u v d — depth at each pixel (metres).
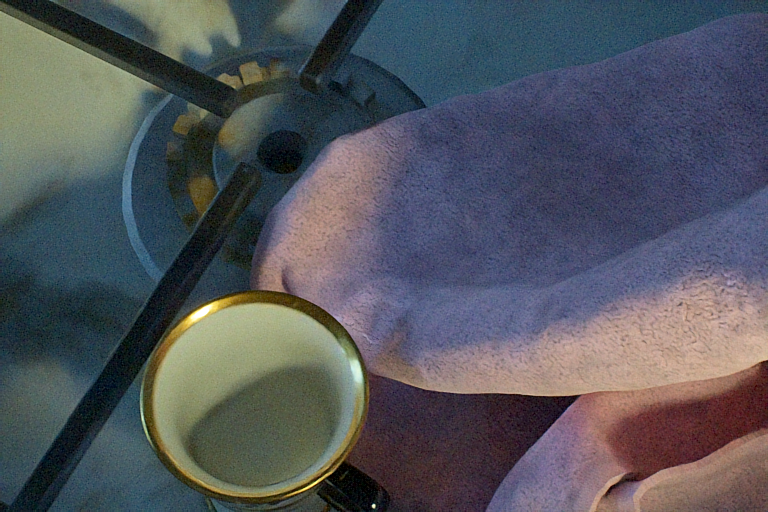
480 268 0.496
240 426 0.514
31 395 0.543
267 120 0.560
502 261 0.497
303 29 0.598
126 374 0.503
